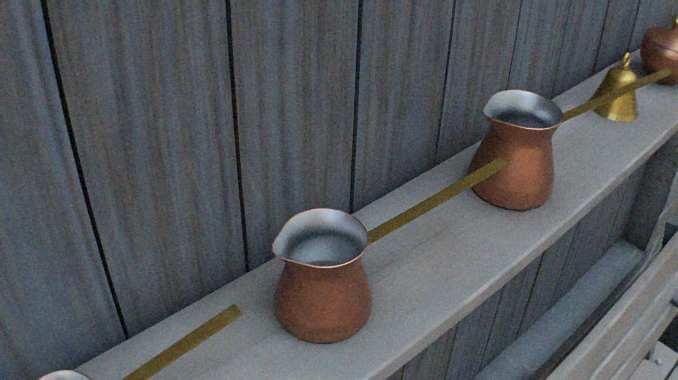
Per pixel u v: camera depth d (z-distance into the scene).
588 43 0.840
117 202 0.430
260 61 0.459
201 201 0.487
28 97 0.345
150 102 0.411
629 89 0.626
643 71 0.898
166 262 0.491
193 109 0.439
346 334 0.486
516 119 0.644
